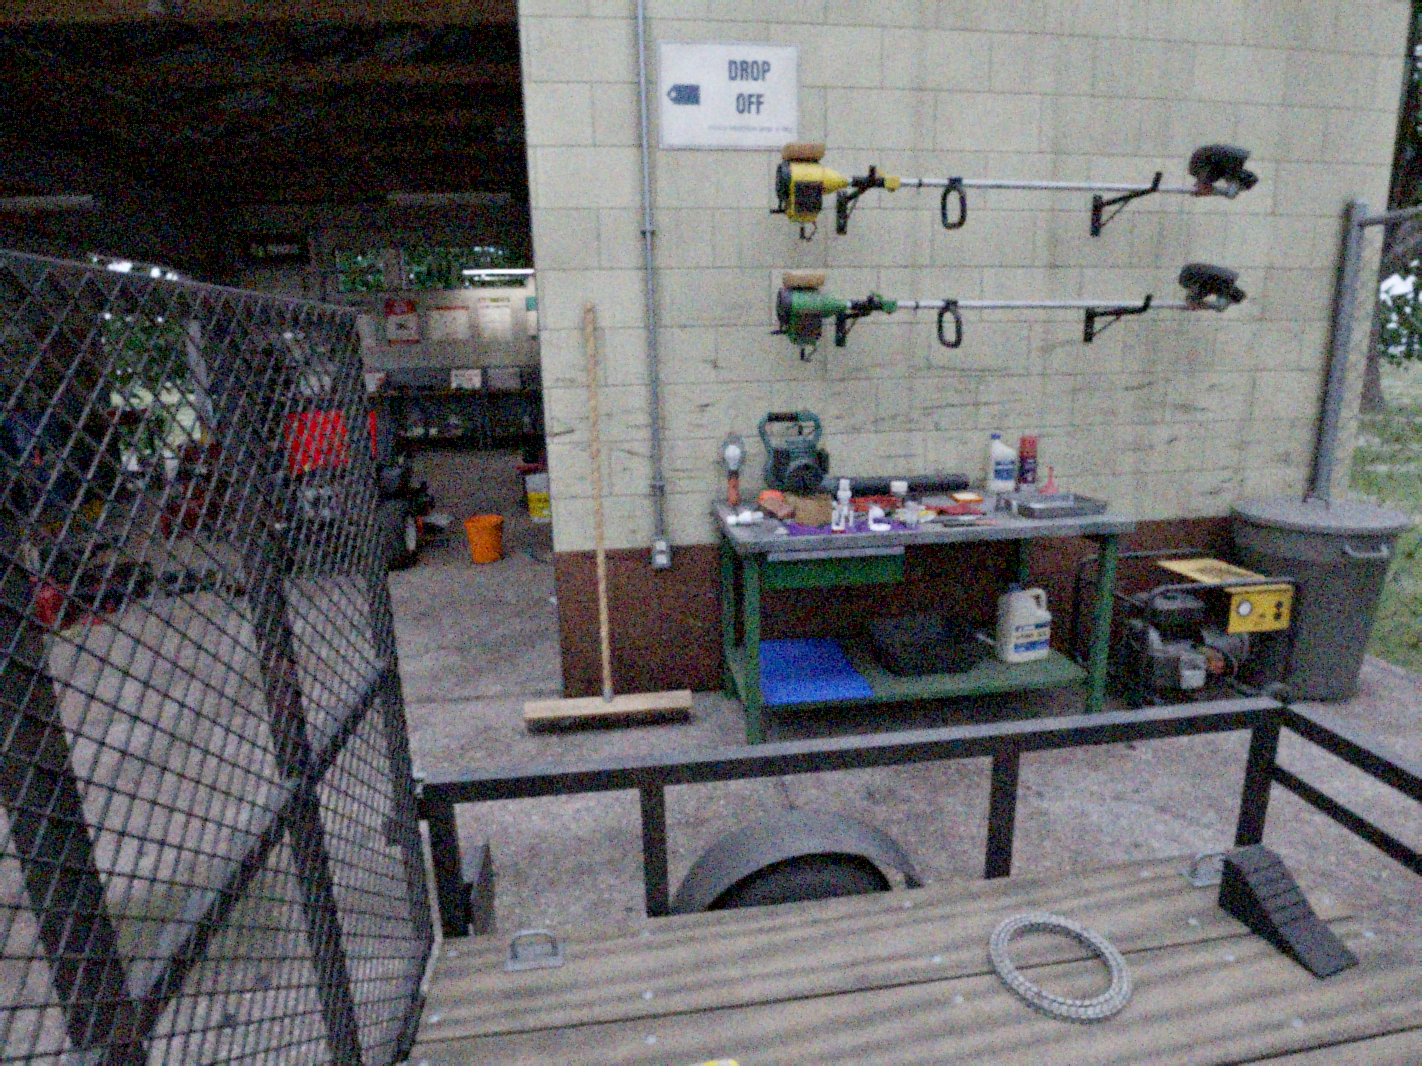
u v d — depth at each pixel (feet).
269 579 2.458
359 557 17.621
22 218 23.748
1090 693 8.699
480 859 4.556
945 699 9.842
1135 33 9.131
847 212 9.154
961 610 10.460
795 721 9.359
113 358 1.703
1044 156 9.308
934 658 8.908
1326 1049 3.305
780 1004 3.676
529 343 38.995
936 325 9.582
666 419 9.401
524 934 3.943
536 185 8.652
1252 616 8.836
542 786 4.060
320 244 36.758
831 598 10.177
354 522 3.235
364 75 20.523
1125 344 9.956
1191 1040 3.392
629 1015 3.633
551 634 12.474
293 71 20.276
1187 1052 3.333
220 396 2.322
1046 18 8.965
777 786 7.960
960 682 8.777
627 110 8.606
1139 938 4.013
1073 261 9.633
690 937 4.125
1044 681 8.764
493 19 17.155
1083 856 6.713
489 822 7.433
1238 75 9.397
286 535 15.232
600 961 3.968
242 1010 5.247
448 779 4.011
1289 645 8.916
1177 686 9.269
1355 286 9.987
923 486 9.559
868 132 8.989
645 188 8.730
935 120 9.056
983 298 9.586
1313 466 10.707
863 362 9.563
